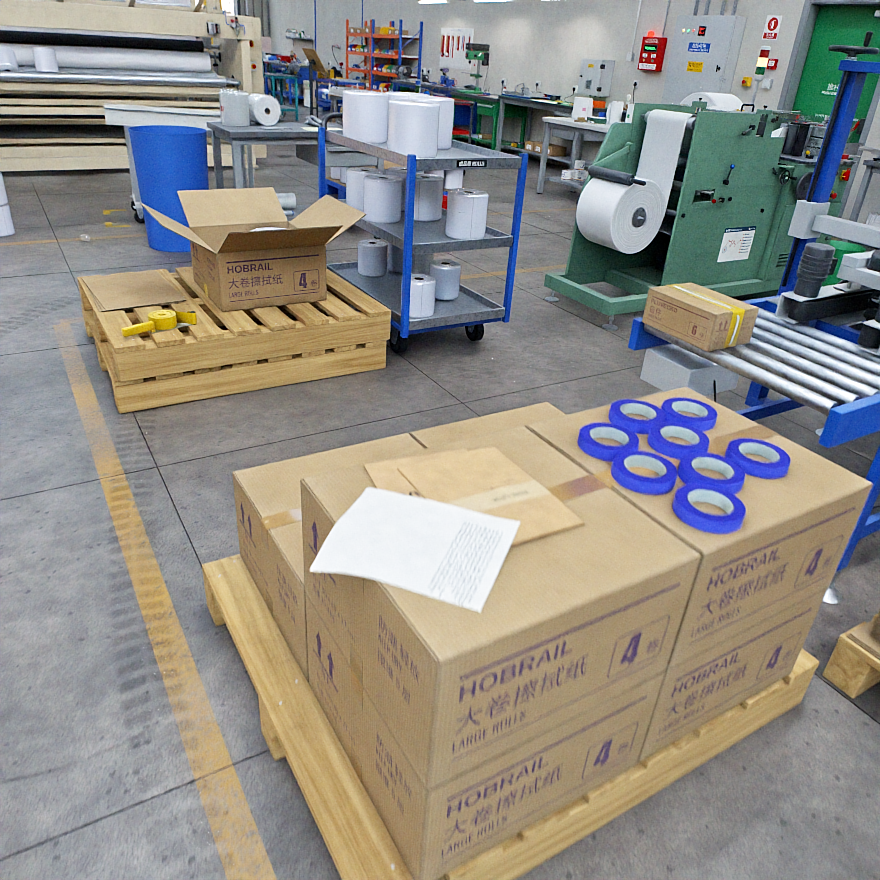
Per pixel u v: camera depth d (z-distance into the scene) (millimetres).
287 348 3067
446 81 11147
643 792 1461
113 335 2787
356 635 1163
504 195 7725
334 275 3688
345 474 1282
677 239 4106
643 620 1137
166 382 2862
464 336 3835
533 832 1267
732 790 1519
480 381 3327
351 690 1253
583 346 3820
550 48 9850
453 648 926
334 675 1328
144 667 1711
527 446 1417
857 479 1386
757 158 4148
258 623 1670
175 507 2300
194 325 2937
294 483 1725
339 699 1333
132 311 3098
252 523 1670
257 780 1470
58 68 7010
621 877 1341
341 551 1092
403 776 1110
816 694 1772
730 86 7593
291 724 1429
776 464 1368
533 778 1189
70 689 1638
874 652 1702
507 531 1144
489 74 11125
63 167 7126
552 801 1270
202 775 1471
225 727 1578
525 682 1033
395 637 1013
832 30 6735
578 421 1529
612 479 1324
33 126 7337
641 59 8447
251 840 1357
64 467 2457
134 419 2791
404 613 978
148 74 7410
